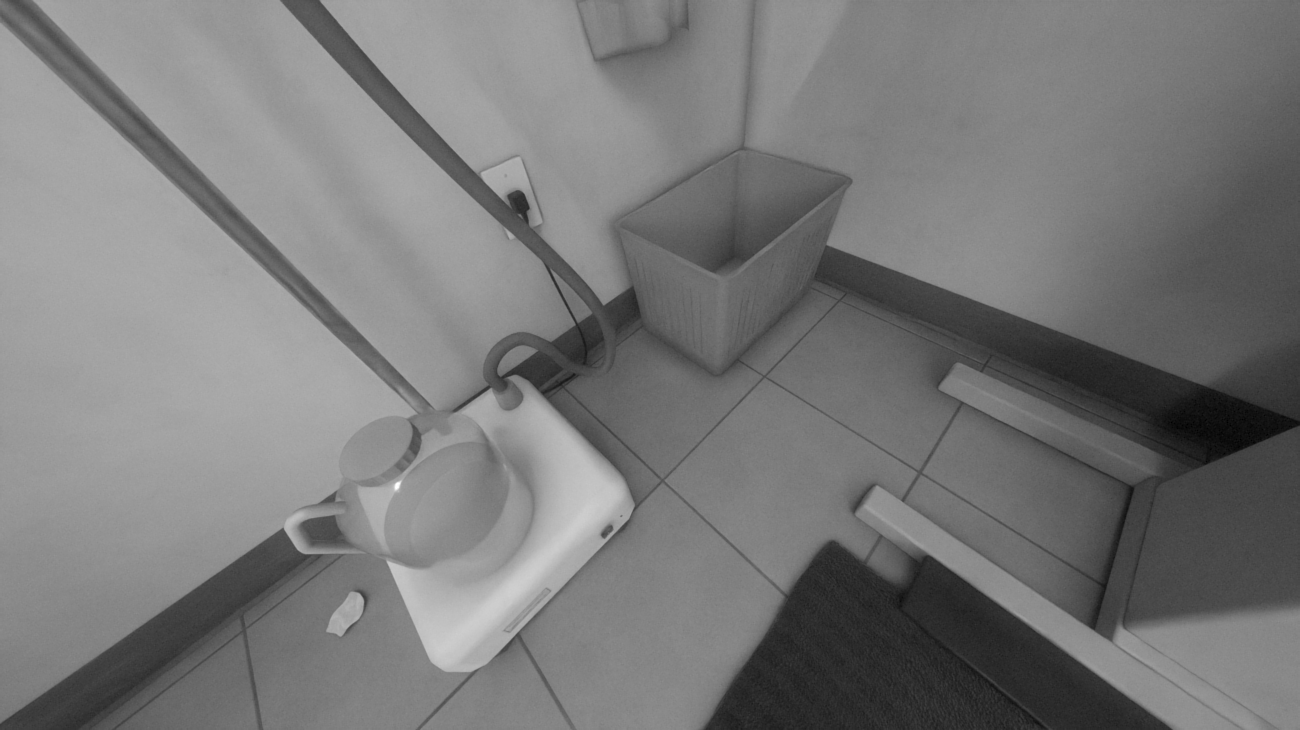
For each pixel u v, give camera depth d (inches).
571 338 34.87
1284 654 14.59
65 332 14.79
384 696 21.91
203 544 22.03
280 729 21.42
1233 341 22.88
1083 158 22.89
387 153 18.95
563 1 20.99
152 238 15.13
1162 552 19.67
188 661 24.00
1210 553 17.39
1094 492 25.12
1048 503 24.96
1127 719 17.02
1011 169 25.44
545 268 29.11
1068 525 24.05
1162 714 17.21
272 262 14.71
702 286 26.79
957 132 26.30
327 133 17.10
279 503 23.91
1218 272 21.77
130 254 14.95
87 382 15.83
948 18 23.49
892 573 23.32
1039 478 26.01
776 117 34.61
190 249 15.98
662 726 19.97
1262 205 19.50
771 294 32.01
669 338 35.88
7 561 16.82
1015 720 18.62
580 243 30.26
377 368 19.64
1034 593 20.45
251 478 22.06
